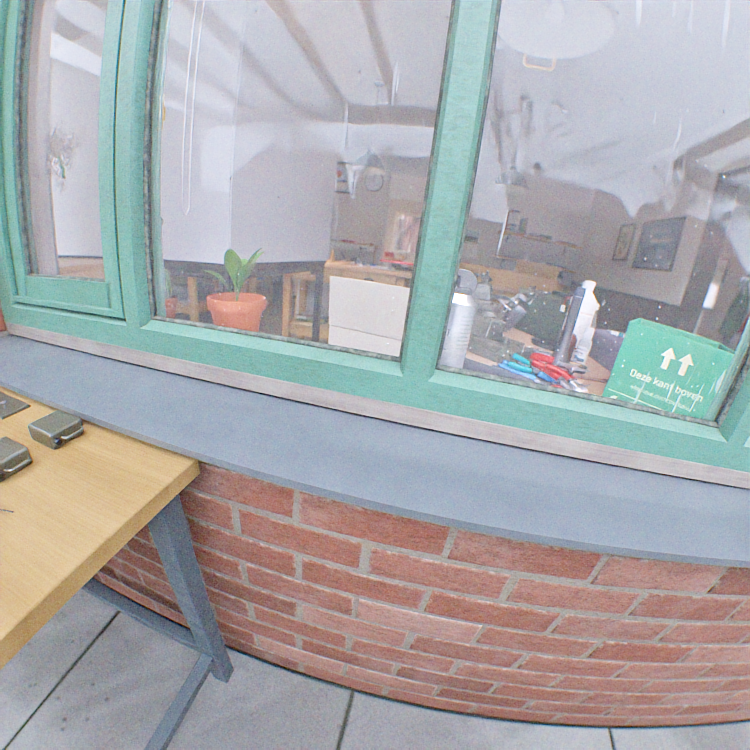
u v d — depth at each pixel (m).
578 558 0.393
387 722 0.627
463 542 0.419
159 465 0.403
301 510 0.457
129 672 0.618
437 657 0.556
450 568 0.443
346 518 0.445
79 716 0.490
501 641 0.497
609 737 0.568
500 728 0.616
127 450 0.417
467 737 0.599
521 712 0.610
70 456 0.380
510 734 0.601
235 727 0.570
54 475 0.343
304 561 0.506
